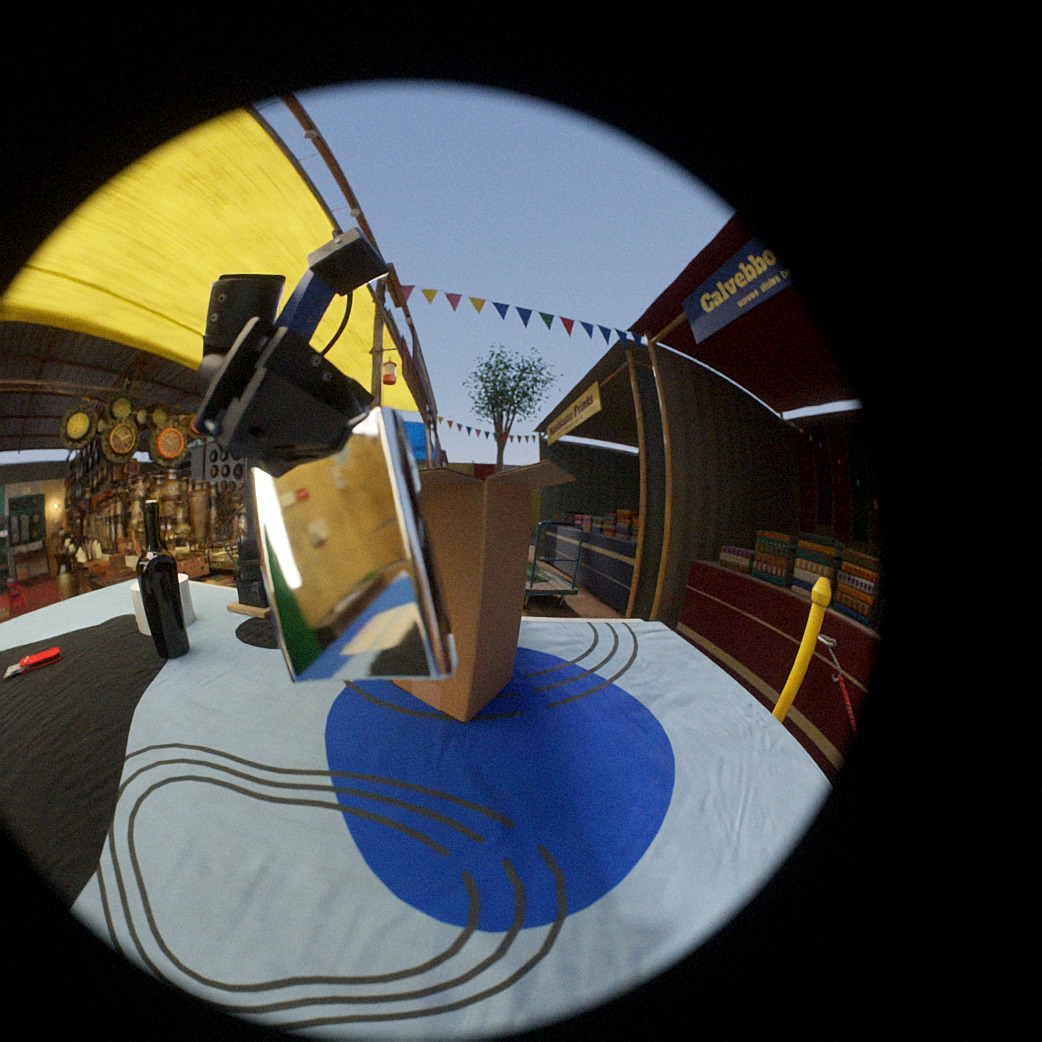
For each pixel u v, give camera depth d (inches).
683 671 12.06
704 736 6.43
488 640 11.53
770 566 24.86
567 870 3.78
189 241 19.73
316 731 10.92
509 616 12.83
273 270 42.46
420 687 13.43
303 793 7.47
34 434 62.73
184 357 79.36
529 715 11.78
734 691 7.91
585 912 2.03
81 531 74.73
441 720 12.01
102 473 96.26
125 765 5.54
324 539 5.25
